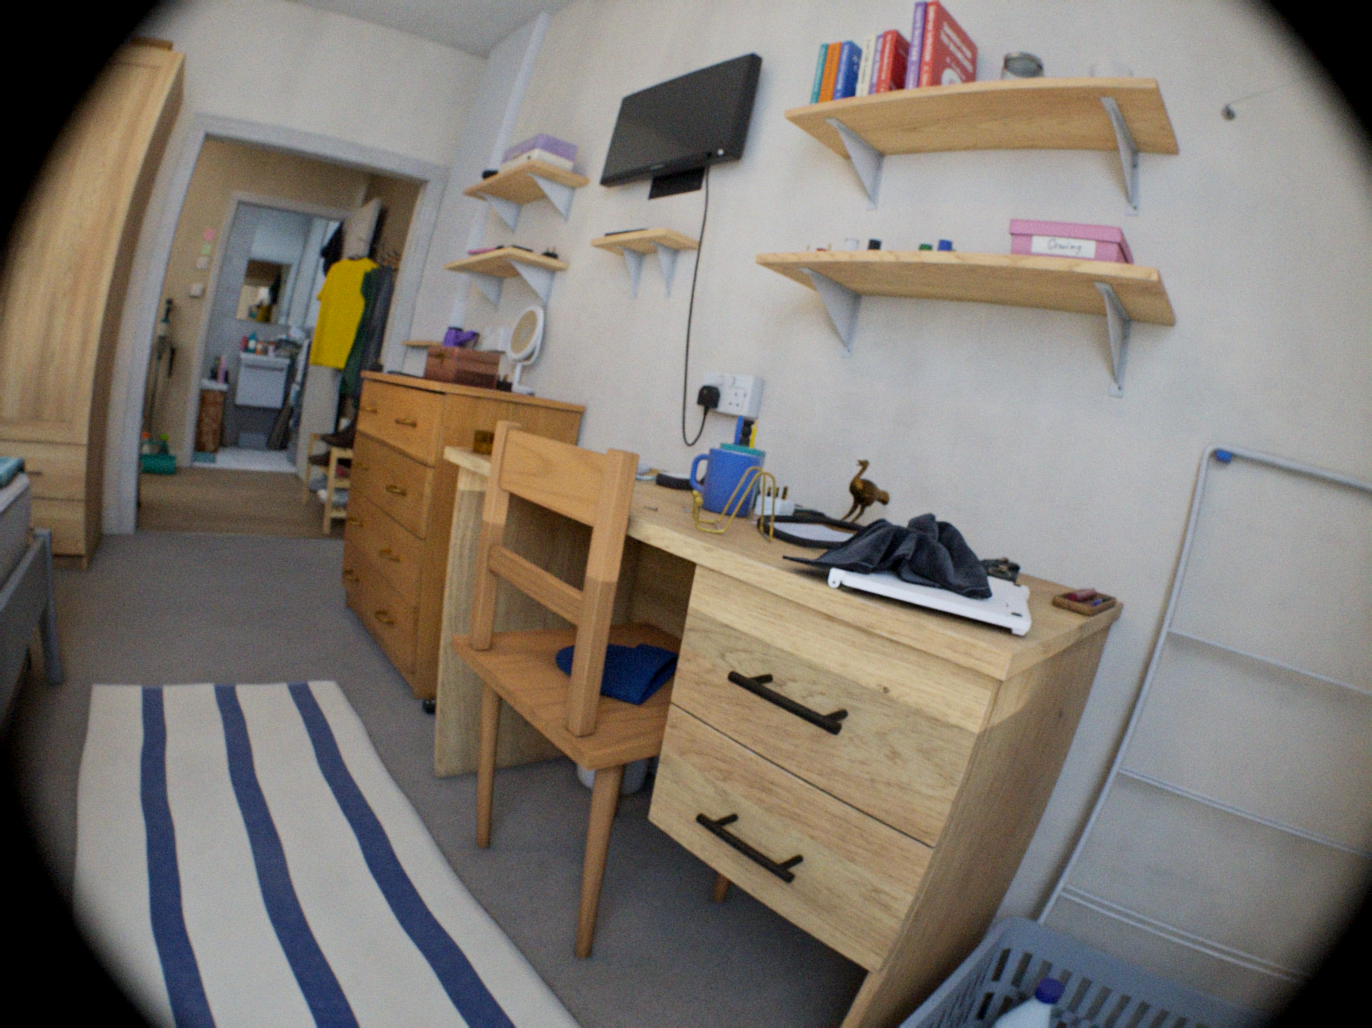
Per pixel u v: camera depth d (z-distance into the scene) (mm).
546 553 1449
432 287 2729
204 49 1801
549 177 1946
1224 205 759
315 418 4082
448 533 1678
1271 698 712
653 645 1260
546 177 1948
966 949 892
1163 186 833
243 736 1227
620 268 1827
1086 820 906
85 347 1526
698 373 1584
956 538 674
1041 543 1011
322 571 2532
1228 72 700
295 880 872
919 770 563
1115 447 924
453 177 2731
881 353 1239
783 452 1398
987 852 711
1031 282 889
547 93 2281
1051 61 948
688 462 1595
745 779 707
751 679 661
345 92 2402
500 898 1024
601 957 935
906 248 1199
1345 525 643
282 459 5004
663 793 798
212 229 3515
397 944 822
